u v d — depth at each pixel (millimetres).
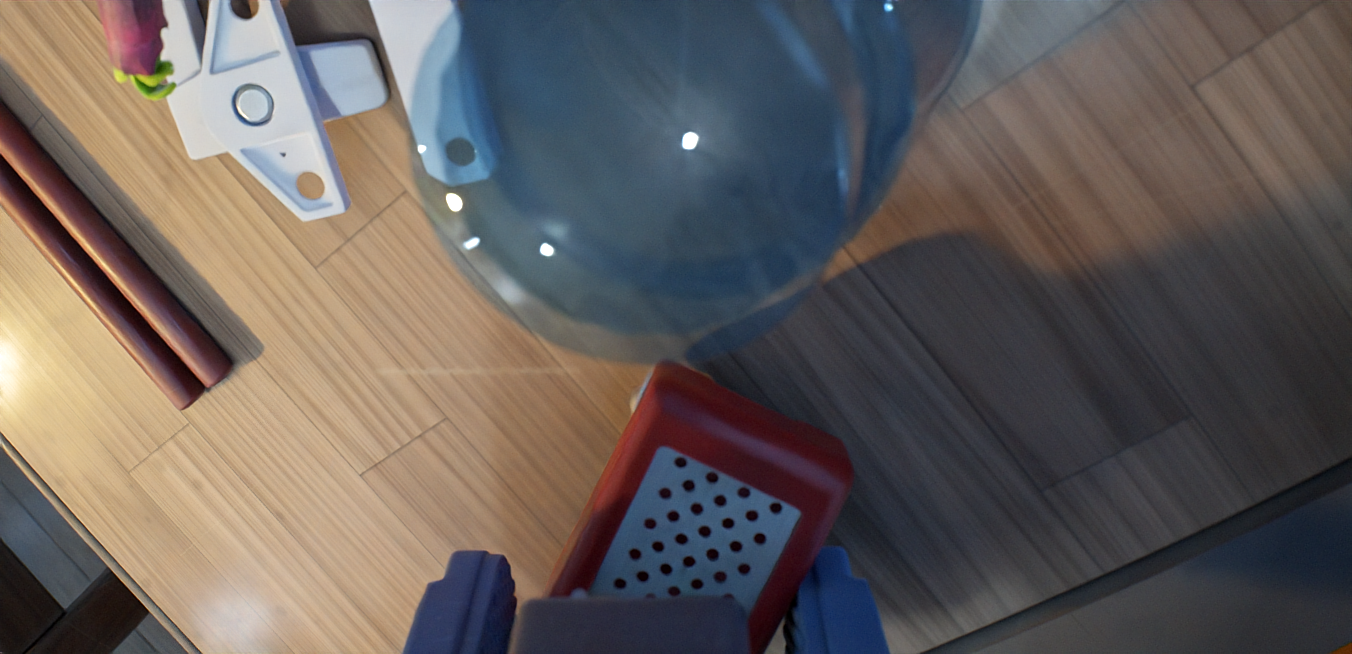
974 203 207
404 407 275
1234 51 180
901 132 207
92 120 277
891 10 200
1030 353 213
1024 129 198
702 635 157
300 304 274
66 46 271
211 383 285
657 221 232
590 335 248
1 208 300
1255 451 203
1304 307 190
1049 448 218
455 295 257
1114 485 216
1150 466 212
